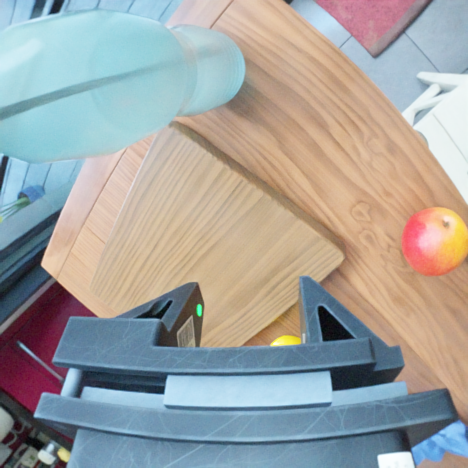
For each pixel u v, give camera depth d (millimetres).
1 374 907
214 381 72
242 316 423
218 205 347
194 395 69
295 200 344
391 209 314
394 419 54
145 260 424
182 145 324
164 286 439
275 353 73
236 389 69
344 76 263
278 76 283
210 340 470
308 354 71
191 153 325
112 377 83
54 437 879
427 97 654
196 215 363
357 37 799
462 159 511
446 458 522
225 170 324
